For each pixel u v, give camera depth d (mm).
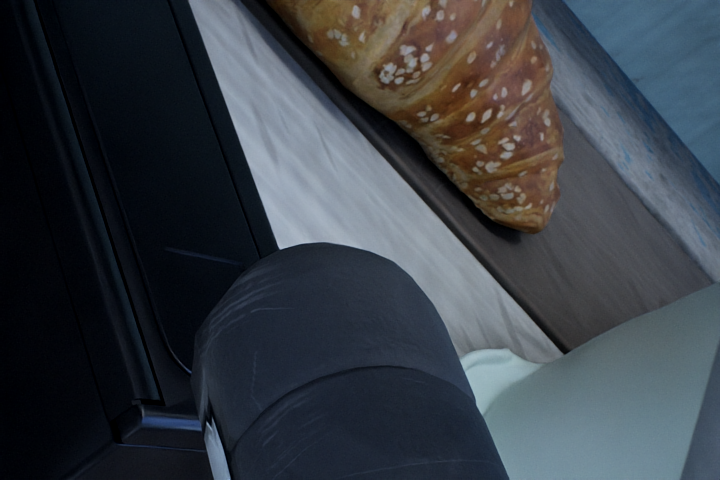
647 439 330
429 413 87
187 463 238
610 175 546
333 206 398
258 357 92
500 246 454
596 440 340
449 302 416
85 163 241
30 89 241
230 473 91
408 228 421
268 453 87
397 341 91
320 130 413
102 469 229
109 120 249
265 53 412
